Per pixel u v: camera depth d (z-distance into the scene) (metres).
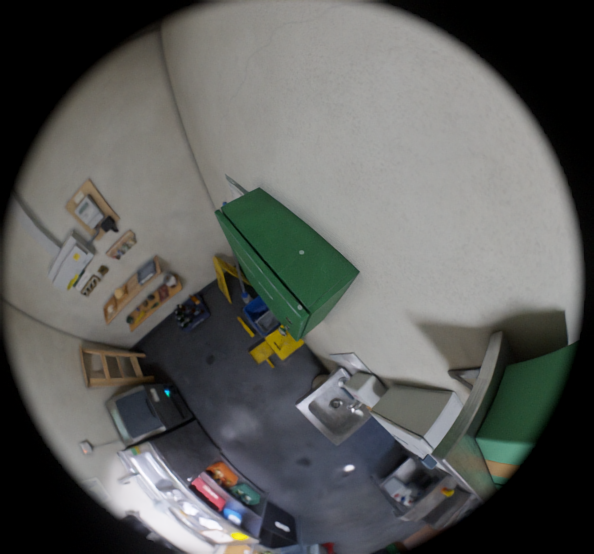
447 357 0.188
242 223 0.347
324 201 0.256
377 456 1.092
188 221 1.196
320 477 1.021
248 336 1.810
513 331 0.066
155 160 0.649
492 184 0.050
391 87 0.061
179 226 1.164
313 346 1.361
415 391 0.304
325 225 0.296
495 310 0.090
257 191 0.398
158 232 1.047
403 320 0.257
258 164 0.334
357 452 1.160
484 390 0.061
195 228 1.299
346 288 0.339
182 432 0.957
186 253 1.416
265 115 0.200
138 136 0.443
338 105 0.115
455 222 0.105
